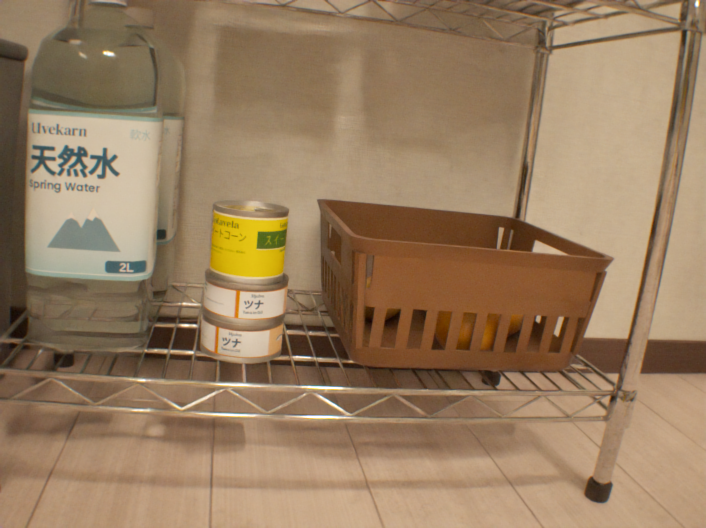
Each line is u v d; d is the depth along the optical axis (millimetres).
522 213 826
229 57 767
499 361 590
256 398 756
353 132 818
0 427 598
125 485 540
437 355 576
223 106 781
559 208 896
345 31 785
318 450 651
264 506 541
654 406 853
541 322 688
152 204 507
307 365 873
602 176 897
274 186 816
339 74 797
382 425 725
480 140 851
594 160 888
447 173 854
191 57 759
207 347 554
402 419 540
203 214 808
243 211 522
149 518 499
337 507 553
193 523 502
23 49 640
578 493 611
